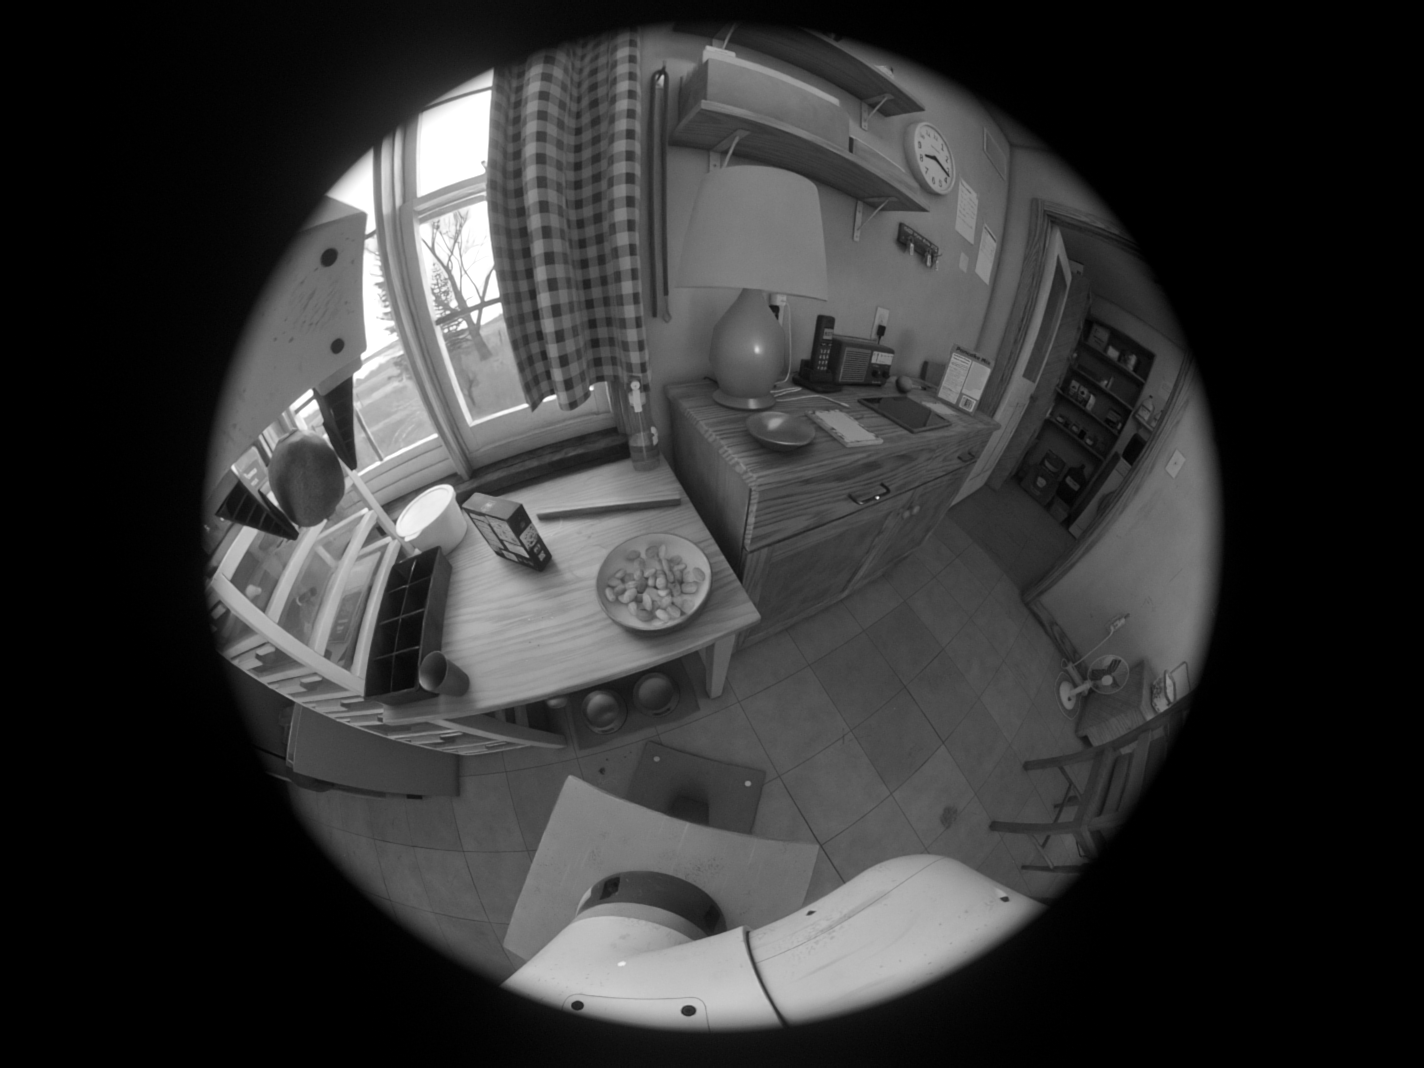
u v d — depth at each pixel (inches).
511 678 12.04
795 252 10.66
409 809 13.99
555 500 22.34
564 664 13.06
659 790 25.73
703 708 34.34
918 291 26.12
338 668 6.69
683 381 25.76
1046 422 69.82
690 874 6.05
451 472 22.70
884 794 23.71
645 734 31.36
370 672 8.31
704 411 19.97
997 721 26.86
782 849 6.82
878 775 25.87
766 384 18.94
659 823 7.72
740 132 7.46
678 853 6.77
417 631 12.51
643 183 11.40
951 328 33.06
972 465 32.54
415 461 19.81
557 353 14.67
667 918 3.39
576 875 5.35
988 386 39.91
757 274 11.35
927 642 39.54
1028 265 18.41
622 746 29.89
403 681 9.38
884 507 25.34
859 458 16.69
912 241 19.59
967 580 48.22
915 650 38.79
